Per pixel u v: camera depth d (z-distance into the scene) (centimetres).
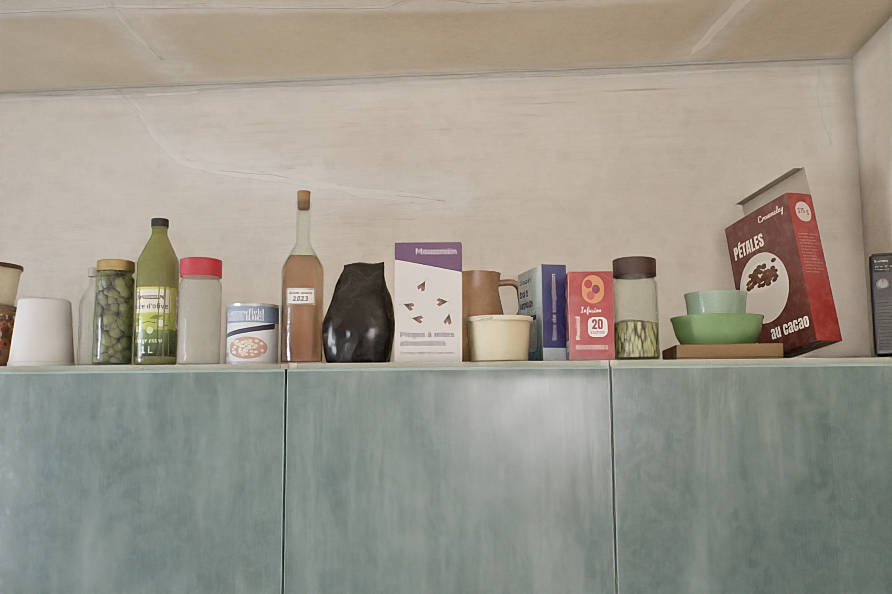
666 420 156.3
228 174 206.6
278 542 160.3
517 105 202.0
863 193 190.4
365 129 204.8
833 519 151.7
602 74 200.8
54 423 167.1
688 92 198.5
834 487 152.3
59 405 167.4
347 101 206.0
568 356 163.5
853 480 152.1
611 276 163.0
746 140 196.0
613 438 156.9
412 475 159.5
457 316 165.9
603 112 199.9
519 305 182.4
